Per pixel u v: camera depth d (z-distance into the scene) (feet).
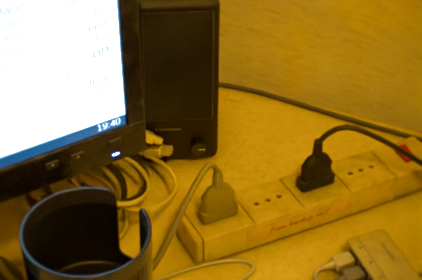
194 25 3.403
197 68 3.511
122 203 3.305
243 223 3.341
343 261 3.291
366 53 3.934
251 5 4.024
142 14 3.363
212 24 3.407
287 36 4.040
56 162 2.847
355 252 3.298
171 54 3.467
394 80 3.951
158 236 3.458
